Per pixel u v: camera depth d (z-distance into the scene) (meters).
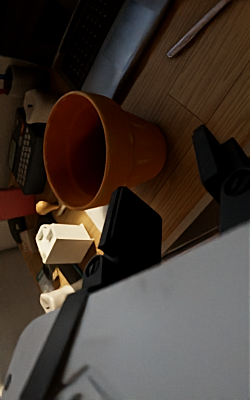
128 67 0.353
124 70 0.360
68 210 0.556
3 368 0.785
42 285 0.745
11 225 0.811
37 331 0.065
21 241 0.787
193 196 0.324
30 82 0.515
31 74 0.512
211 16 0.255
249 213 0.055
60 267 0.609
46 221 0.608
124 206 0.116
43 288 0.744
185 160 0.325
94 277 0.091
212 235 0.804
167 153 0.344
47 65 0.487
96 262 0.099
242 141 0.269
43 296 0.565
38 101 0.462
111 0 0.354
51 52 0.467
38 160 0.551
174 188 0.344
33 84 0.521
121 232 0.104
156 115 0.348
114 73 0.376
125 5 0.336
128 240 0.105
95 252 0.503
